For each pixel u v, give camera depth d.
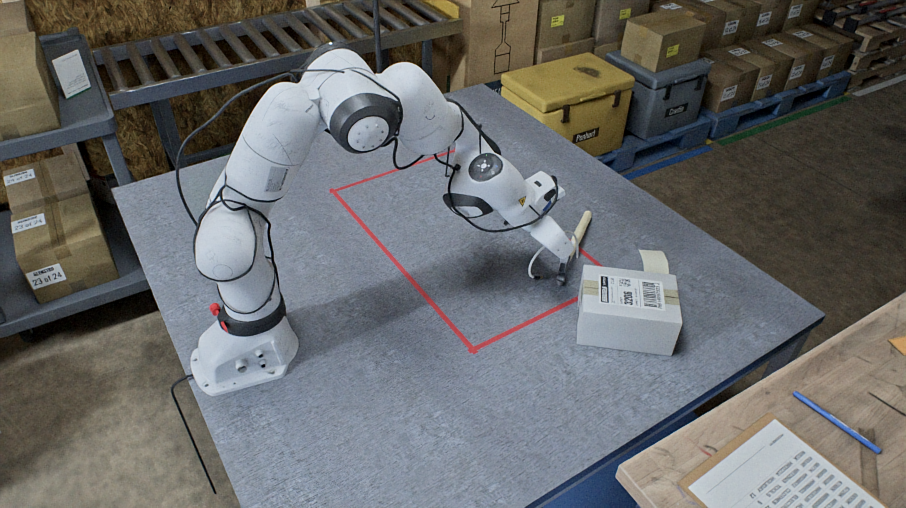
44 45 2.500
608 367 1.374
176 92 2.495
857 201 3.194
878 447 1.012
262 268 1.196
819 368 1.147
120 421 2.174
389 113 1.030
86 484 1.993
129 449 2.092
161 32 2.848
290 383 1.336
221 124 3.233
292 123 1.025
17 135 1.959
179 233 1.712
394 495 1.147
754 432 1.041
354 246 1.676
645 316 1.348
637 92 3.273
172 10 2.820
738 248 2.904
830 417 1.057
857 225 3.043
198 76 2.504
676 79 3.206
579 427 1.259
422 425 1.260
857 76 4.101
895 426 1.052
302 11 3.049
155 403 2.233
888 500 0.951
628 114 3.382
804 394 1.103
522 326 1.464
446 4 3.029
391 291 1.548
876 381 1.124
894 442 1.028
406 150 2.039
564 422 1.268
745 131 3.716
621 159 3.301
